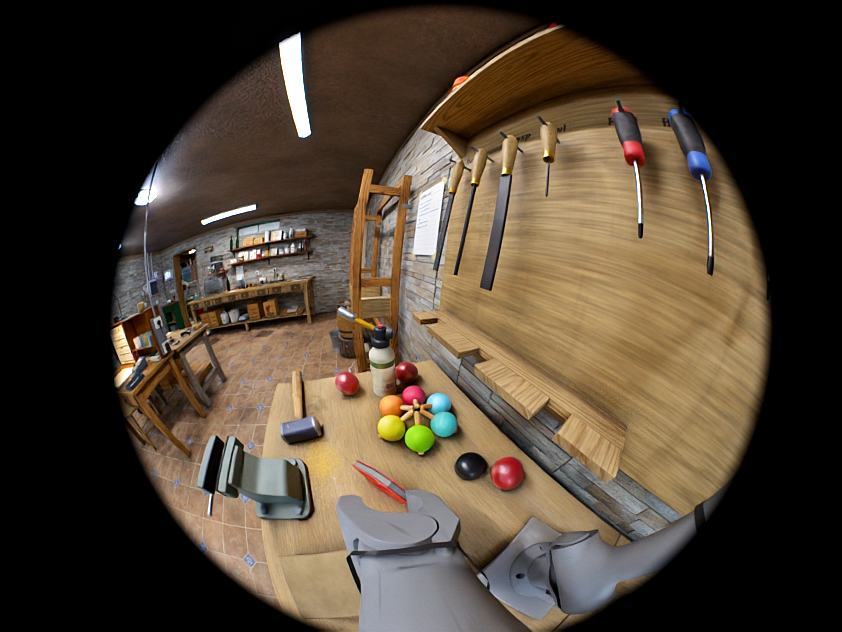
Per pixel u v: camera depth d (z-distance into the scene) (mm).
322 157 753
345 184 1467
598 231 133
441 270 547
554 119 90
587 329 175
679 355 58
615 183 83
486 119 176
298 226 2184
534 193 196
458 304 427
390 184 1045
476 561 77
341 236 2787
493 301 327
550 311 225
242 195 669
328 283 3046
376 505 164
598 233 134
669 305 70
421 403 389
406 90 251
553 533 93
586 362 178
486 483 226
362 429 316
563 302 204
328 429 288
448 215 327
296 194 1335
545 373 232
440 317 416
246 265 1780
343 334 1841
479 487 219
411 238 739
